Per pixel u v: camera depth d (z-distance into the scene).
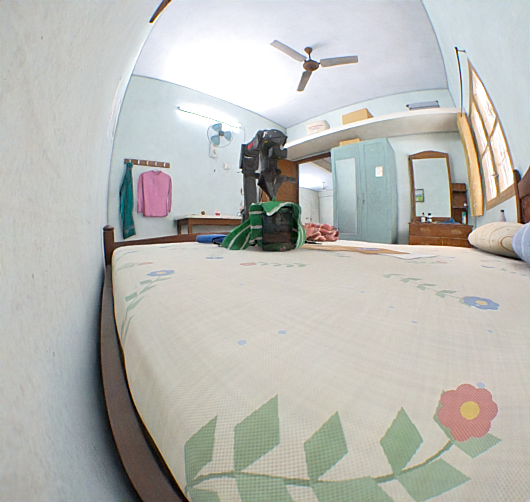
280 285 0.186
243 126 3.276
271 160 0.558
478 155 1.226
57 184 0.114
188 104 2.492
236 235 0.593
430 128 1.911
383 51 1.387
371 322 0.100
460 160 1.765
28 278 0.059
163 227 2.537
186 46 1.513
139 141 2.119
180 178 2.625
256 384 0.063
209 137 2.848
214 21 1.161
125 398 0.125
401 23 0.730
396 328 0.089
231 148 3.164
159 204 2.402
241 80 2.404
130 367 0.098
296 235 0.634
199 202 2.884
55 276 0.113
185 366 0.078
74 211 0.203
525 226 0.155
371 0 0.554
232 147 3.175
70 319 0.139
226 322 0.110
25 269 0.056
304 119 3.624
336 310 0.125
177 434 0.051
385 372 0.060
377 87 2.216
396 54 1.345
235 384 0.064
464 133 1.290
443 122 1.632
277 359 0.076
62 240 0.144
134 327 0.123
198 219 2.407
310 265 0.305
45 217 0.091
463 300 0.113
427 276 0.201
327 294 0.153
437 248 0.718
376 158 2.333
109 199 1.979
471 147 1.267
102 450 0.068
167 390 0.068
